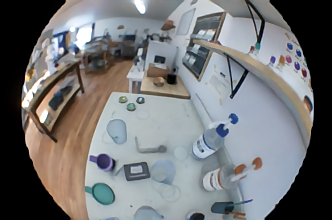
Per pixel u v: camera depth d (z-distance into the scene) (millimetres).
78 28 1902
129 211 142
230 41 345
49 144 446
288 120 92
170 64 1259
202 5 496
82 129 1031
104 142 313
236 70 347
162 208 181
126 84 2261
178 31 1237
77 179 475
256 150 212
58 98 769
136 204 174
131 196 193
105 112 426
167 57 1179
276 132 140
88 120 1192
